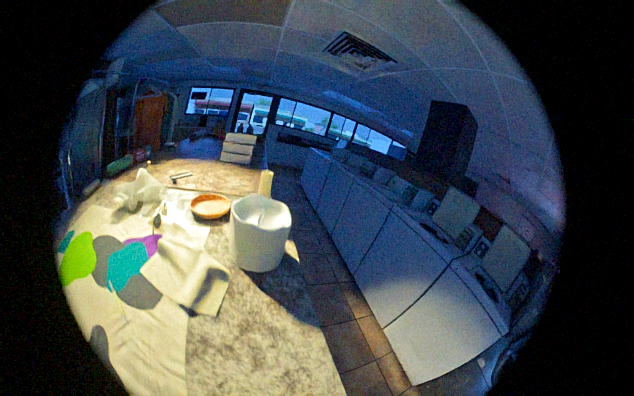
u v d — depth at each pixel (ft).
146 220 1.203
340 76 6.266
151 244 1.015
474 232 2.505
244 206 1.390
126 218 1.053
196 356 0.501
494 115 2.065
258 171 3.569
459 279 2.067
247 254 1.164
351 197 6.216
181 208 1.626
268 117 13.428
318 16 2.013
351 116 14.616
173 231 1.235
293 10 1.824
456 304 1.927
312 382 0.572
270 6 1.623
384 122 13.306
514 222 6.051
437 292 2.466
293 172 15.530
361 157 8.347
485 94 1.680
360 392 1.855
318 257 6.099
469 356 0.977
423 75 3.112
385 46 2.597
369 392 1.829
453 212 3.717
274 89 11.780
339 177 7.237
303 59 5.182
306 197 10.938
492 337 0.752
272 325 0.894
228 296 0.979
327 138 15.434
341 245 6.429
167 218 1.388
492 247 2.263
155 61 3.285
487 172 7.551
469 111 3.087
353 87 7.302
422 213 4.550
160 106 3.079
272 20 2.330
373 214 4.963
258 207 1.472
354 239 5.706
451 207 3.816
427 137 4.937
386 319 3.555
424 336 2.296
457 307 1.877
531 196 2.862
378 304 4.008
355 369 2.486
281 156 15.160
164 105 3.121
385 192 5.295
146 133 3.286
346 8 1.469
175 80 8.244
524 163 2.087
